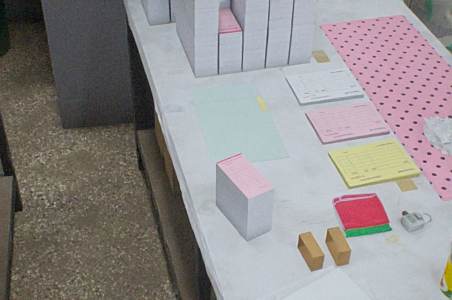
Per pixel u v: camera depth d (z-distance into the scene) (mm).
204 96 2192
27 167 3348
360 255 1706
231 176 1694
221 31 2196
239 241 1735
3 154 2901
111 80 3425
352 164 1938
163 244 2988
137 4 2634
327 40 2456
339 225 1775
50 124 3600
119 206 3157
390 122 2105
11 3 4283
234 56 2252
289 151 1998
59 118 3639
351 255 1705
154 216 3113
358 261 1691
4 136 2844
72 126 3564
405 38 2472
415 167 1932
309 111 2121
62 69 3336
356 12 2609
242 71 2301
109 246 2975
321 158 1977
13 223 2831
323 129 2056
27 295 2774
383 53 2396
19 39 4219
